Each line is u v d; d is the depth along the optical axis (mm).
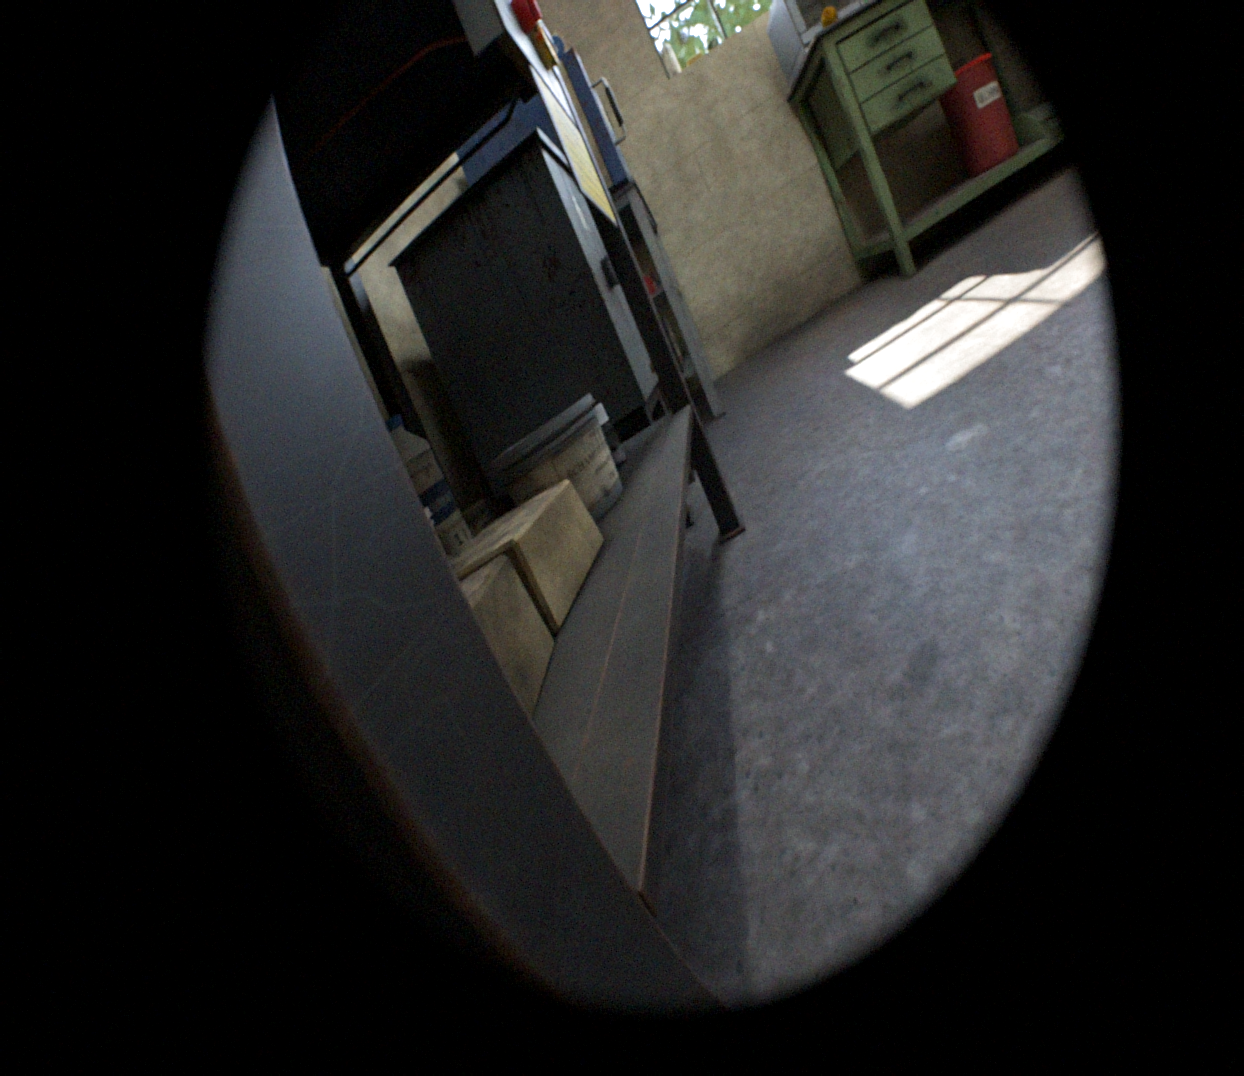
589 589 321
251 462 57
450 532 653
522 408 920
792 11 1686
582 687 217
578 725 192
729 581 668
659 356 742
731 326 2363
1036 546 373
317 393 74
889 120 1591
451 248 876
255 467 58
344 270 777
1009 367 670
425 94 628
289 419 66
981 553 416
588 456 464
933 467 591
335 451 74
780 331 2340
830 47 1566
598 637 252
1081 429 443
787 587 574
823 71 1757
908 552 488
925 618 399
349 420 80
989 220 1692
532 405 916
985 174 1607
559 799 95
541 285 870
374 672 66
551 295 871
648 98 2203
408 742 66
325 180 628
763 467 968
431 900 62
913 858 241
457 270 883
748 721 428
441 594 87
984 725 282
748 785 367
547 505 330
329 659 59
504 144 1527
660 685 185
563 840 91
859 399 966
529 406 918
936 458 603
